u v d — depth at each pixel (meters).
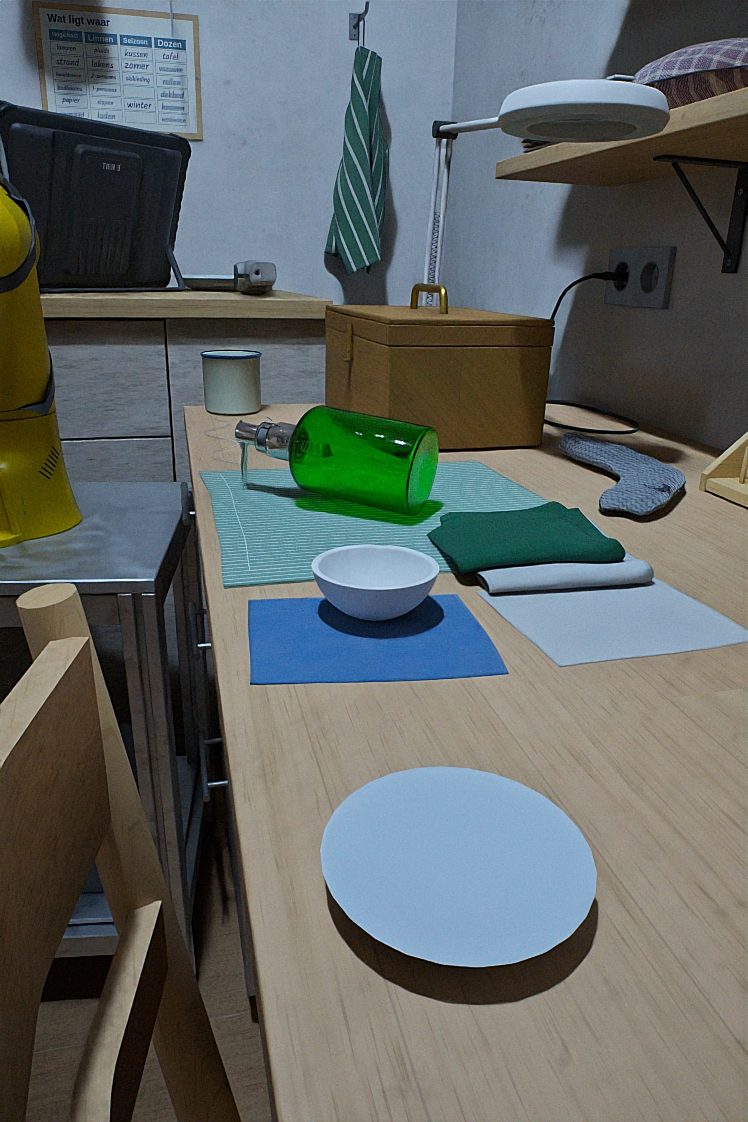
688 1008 0.211
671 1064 0.196
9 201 0.750
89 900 0.992
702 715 0.357
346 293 1.793
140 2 1.483
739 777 0.313
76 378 1.176
